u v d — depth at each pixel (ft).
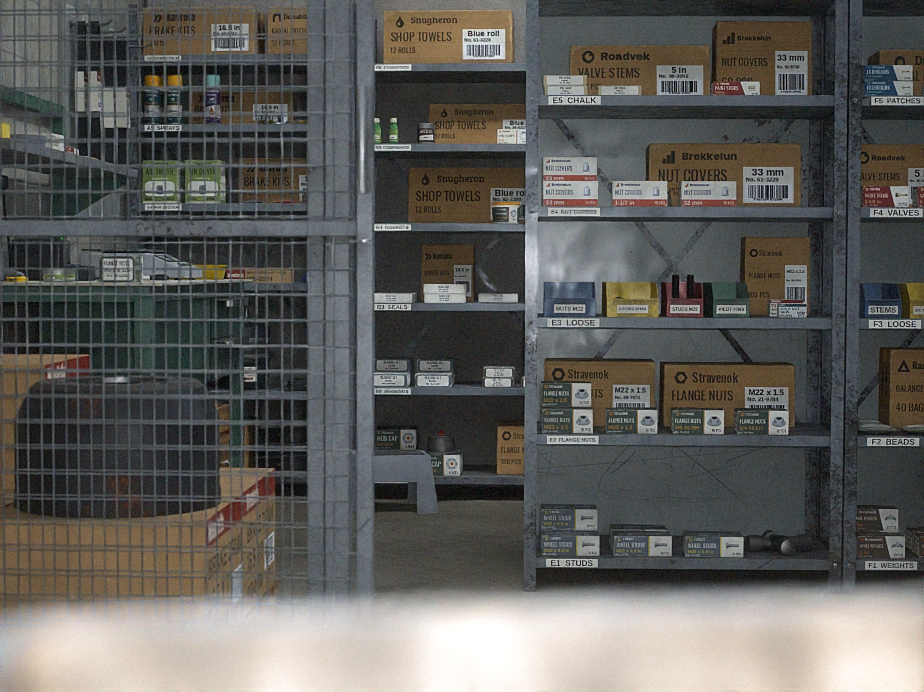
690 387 17.423
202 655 1.444
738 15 17.764
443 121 23.727
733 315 16.598
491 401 24.610
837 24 16.336
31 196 19.128
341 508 11.212
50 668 1.409
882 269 17.948
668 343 18.075
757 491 18.105
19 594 11.404
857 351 16.466
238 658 1.447
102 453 11.734
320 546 11.259
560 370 17.503
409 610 1.485
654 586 16.984
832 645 1.508
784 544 16.781
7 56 18.209
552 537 16.793
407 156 24.014
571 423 16.737
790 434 16.676
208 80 23.192
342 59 11.082
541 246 18.085
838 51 16.347
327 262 11.145
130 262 15.111
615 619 1.484
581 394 17.088
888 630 1.513
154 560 11.167
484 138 23.705
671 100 16.457
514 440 23.406
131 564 11.693
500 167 24.457
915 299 16.500
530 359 16.600
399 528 20.744
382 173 24.530
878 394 18.007
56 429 11.786
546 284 17.567
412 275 24.577
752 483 18.103
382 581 17.220
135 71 23.079
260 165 11.032
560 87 16.592
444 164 24.488
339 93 11.093
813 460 18.013
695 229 18.010
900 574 17.657
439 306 23.072
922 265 17.928
